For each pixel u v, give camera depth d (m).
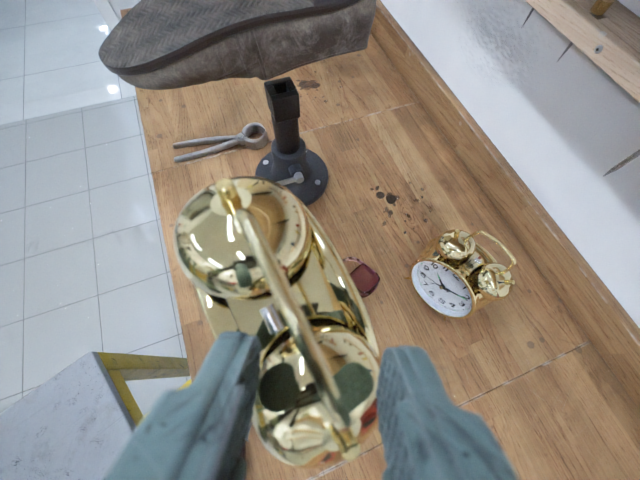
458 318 0.414
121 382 0.501
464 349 0.453
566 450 0.403
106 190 1.588
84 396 0.456
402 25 0.670
